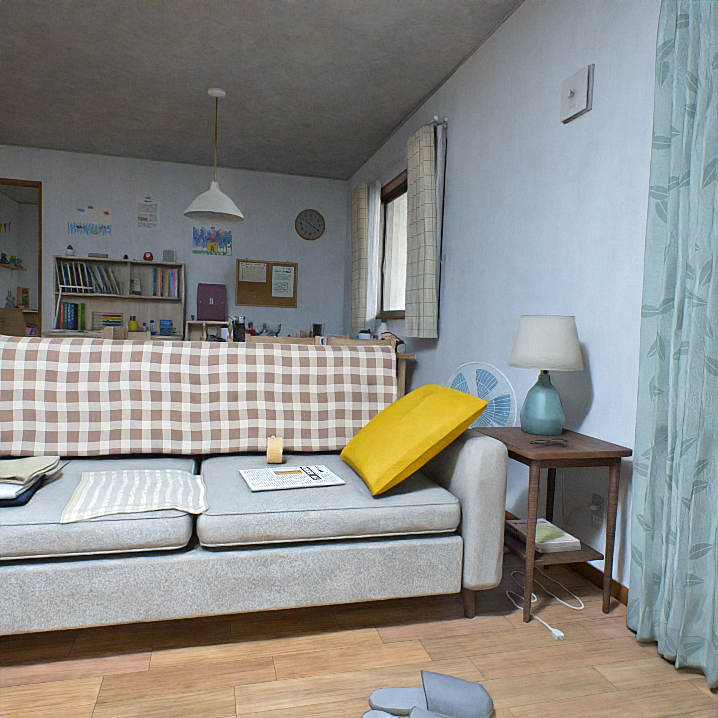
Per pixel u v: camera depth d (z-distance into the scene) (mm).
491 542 1641
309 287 5786
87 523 1370
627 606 1690
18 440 1798
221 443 1973
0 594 1332
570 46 2209
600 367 2001
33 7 2785
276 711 1284
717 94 1387
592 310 2049
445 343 3321
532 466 1687
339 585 1547
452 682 1309
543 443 1710
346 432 2078
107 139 4810
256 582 1487
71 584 1371
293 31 2923
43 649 1490
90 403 1867
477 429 2003
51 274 5171
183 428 1941
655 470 1565
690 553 1437
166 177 5366
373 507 1558
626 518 1862
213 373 1987
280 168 5513
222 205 3624
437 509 1601
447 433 1620
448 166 3331
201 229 5476
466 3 2616
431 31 2873
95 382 1878
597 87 2048
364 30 2887
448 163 3332
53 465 1587
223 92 3695
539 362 1866
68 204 5168
